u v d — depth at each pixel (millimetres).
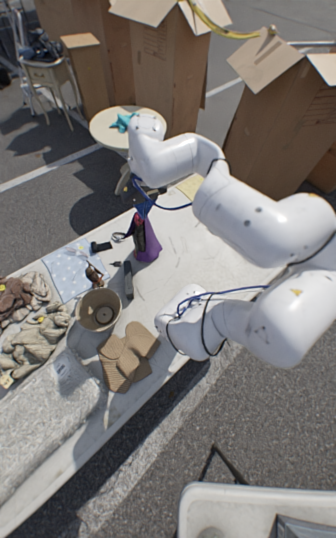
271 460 1173
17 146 2562
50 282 880
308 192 2266
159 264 936
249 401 1303
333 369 1406
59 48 2233
